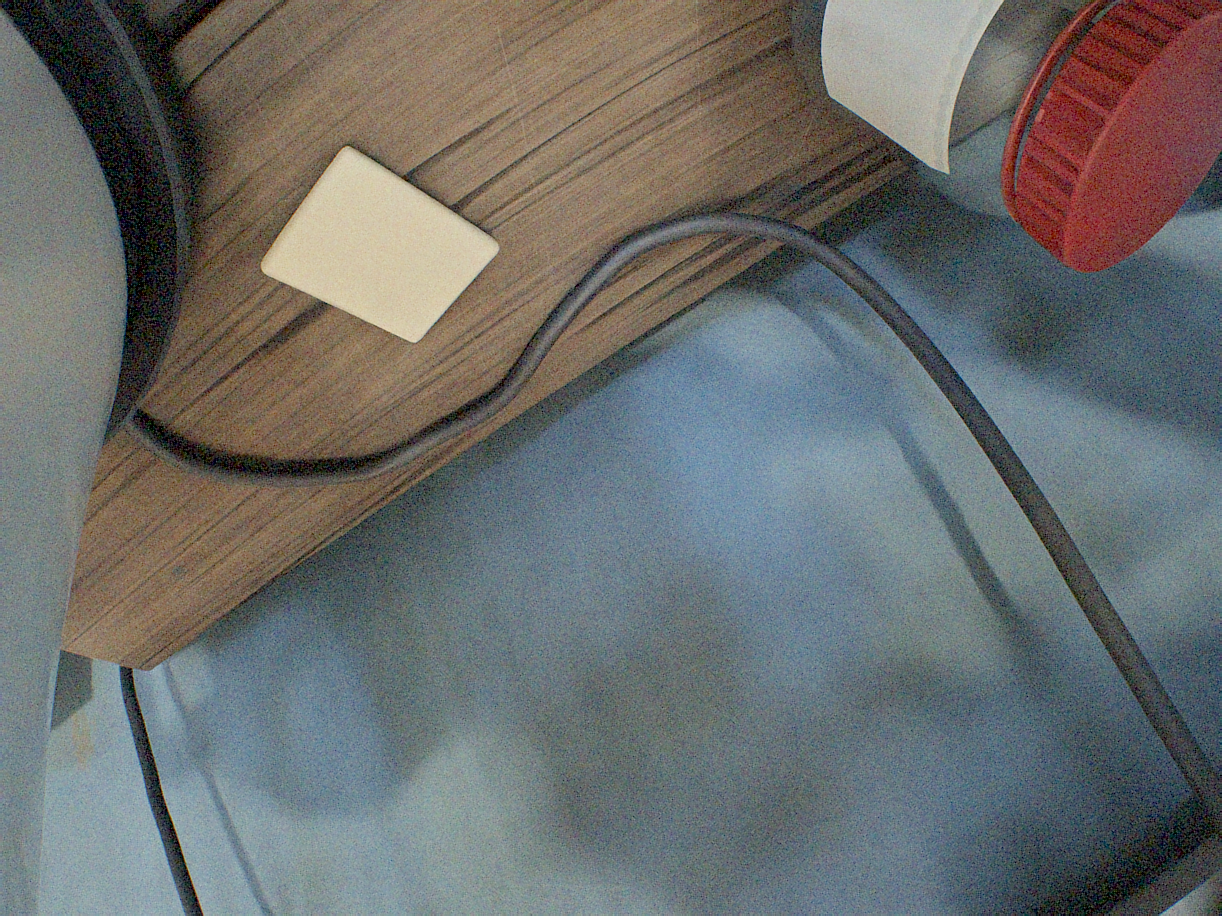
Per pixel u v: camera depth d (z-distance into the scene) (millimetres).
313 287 172
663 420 261
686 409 259
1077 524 183
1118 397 192
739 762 196
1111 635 128
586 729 219
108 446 185
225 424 201
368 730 252
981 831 159
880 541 208
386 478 254
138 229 130
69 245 87
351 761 248
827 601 207
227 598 269
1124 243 138
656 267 227
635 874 191
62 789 315
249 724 277
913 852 164
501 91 158
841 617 203
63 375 84
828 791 181
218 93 129
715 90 181
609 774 209
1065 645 171
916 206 257
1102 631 130
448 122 159
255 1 117
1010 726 168
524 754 224
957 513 201
